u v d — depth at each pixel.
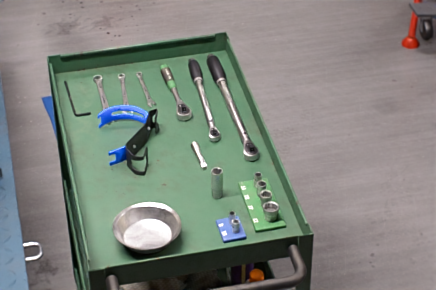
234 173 2.265
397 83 3.942
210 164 2.289
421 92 3.898
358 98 3.876
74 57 2.534
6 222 2.576
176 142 2.347
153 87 2.502
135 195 2.217
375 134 3.717
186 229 2.138
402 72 3.994
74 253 2.903
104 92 2.482
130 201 2.203
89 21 4.290
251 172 2.267
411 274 3.208
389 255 3.270
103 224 2.152
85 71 2.555
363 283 3.183
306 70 4.013
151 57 2.580
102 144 2.345
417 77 3.969
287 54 4.094
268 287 1.980
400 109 3.823
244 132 2.336
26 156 3.655
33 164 3.622
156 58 2.585
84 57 2.540
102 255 2.086
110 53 2.549
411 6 3.832
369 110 3.821
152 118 2.368
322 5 4.356
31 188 3.529
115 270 2.000
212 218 2.161
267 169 2.274
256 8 4.345
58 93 2.490
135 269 2.010
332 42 4.152
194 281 2.468
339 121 3.776
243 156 2.307
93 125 2.397
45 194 3.506
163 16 4.310
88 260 2.009
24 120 3.807
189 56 2.596
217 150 2.324
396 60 4.054
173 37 4.194
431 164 3.591
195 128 2.383
